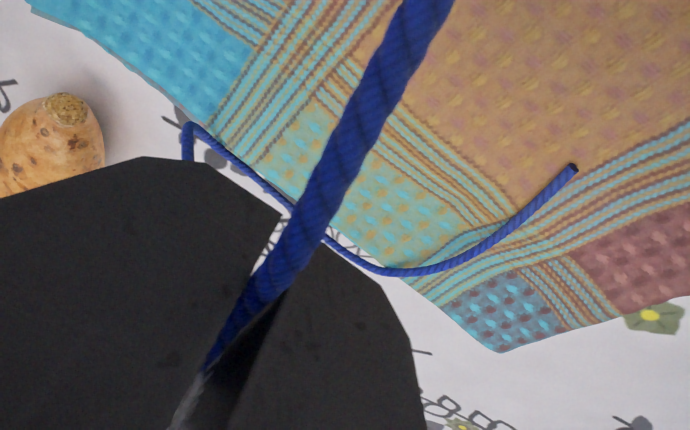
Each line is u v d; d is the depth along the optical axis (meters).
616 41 0.119
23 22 0.220
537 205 0.156
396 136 0.164
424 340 0.268
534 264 0.178
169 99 0.196
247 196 0.056
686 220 0.142
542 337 0.201
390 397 0.050
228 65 0.172
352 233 0.201
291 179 0.193
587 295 0.176
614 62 0.122
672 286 0.158
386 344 0.055
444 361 0.275
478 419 0.306
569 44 0.124
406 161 0.170
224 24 0.161
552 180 0.152
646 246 0.155
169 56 0.180
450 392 0.296
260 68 0.170
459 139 0.156
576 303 0.181
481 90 0.144
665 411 0.229
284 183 0.195
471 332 0.213
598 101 0.131
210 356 0.059
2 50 0.240
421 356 0.281
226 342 0.058
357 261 0.212
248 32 0.162
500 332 0.210
